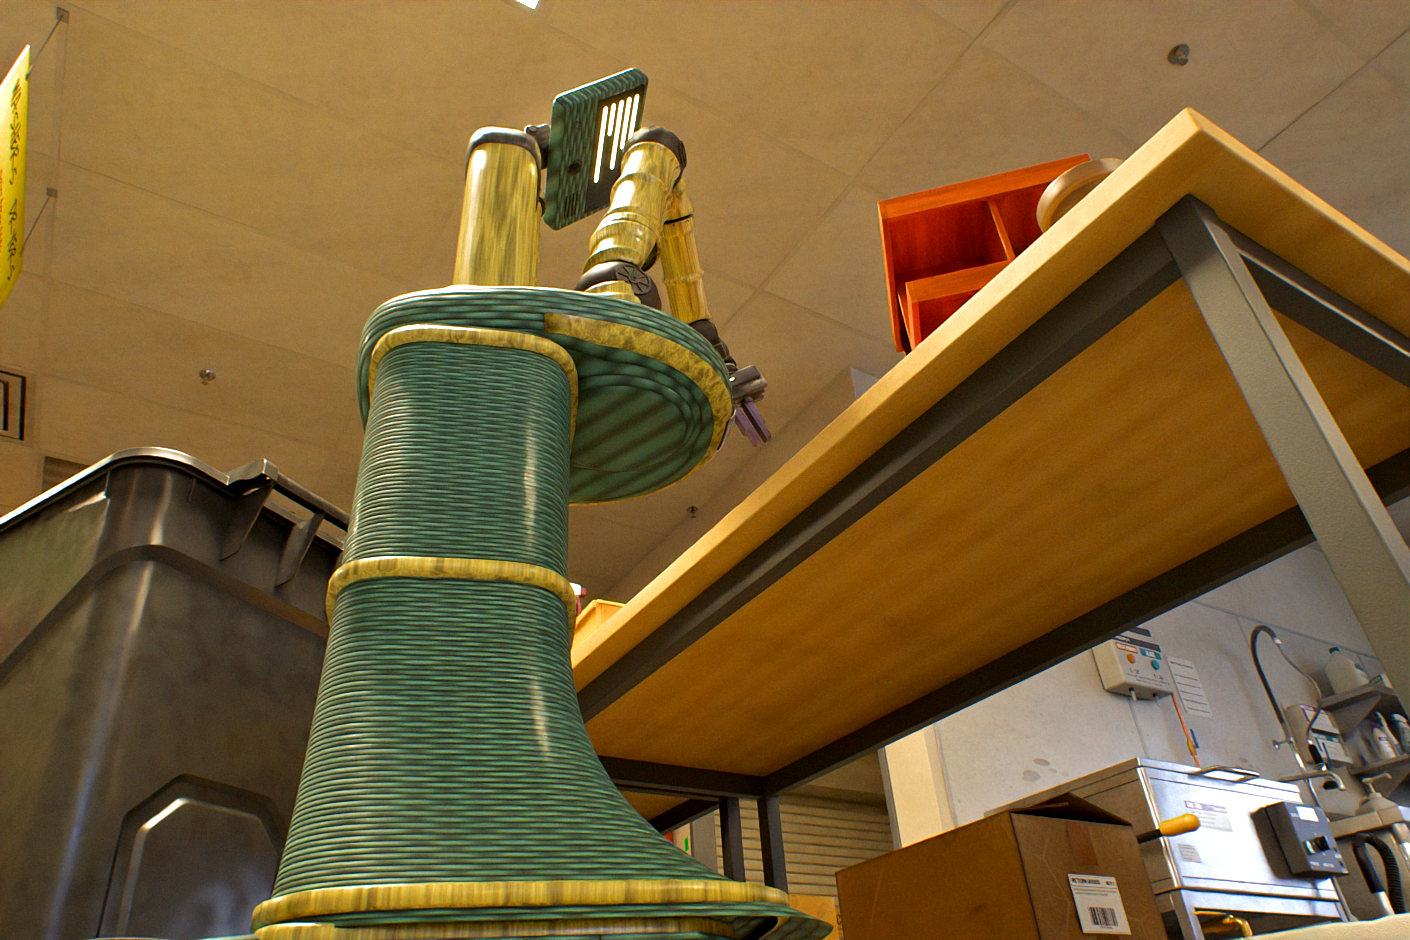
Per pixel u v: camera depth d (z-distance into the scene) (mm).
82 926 1301
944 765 3182
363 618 755
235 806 1585
